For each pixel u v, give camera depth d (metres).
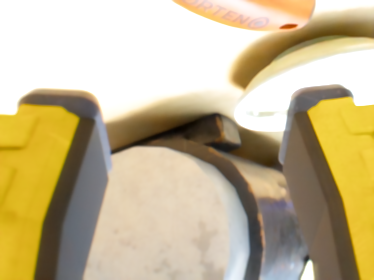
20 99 0.082
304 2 0.161
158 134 0.300
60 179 0.073
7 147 0.074
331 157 0.084
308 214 0.088
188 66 0.227
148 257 0.231
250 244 0.245
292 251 0.291
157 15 0.181
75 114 0.082
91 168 0.082
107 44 0.190
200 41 0.208
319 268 0.082
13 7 0.154
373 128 0.088
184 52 0.213
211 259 0.223
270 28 0.159
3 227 0.065
